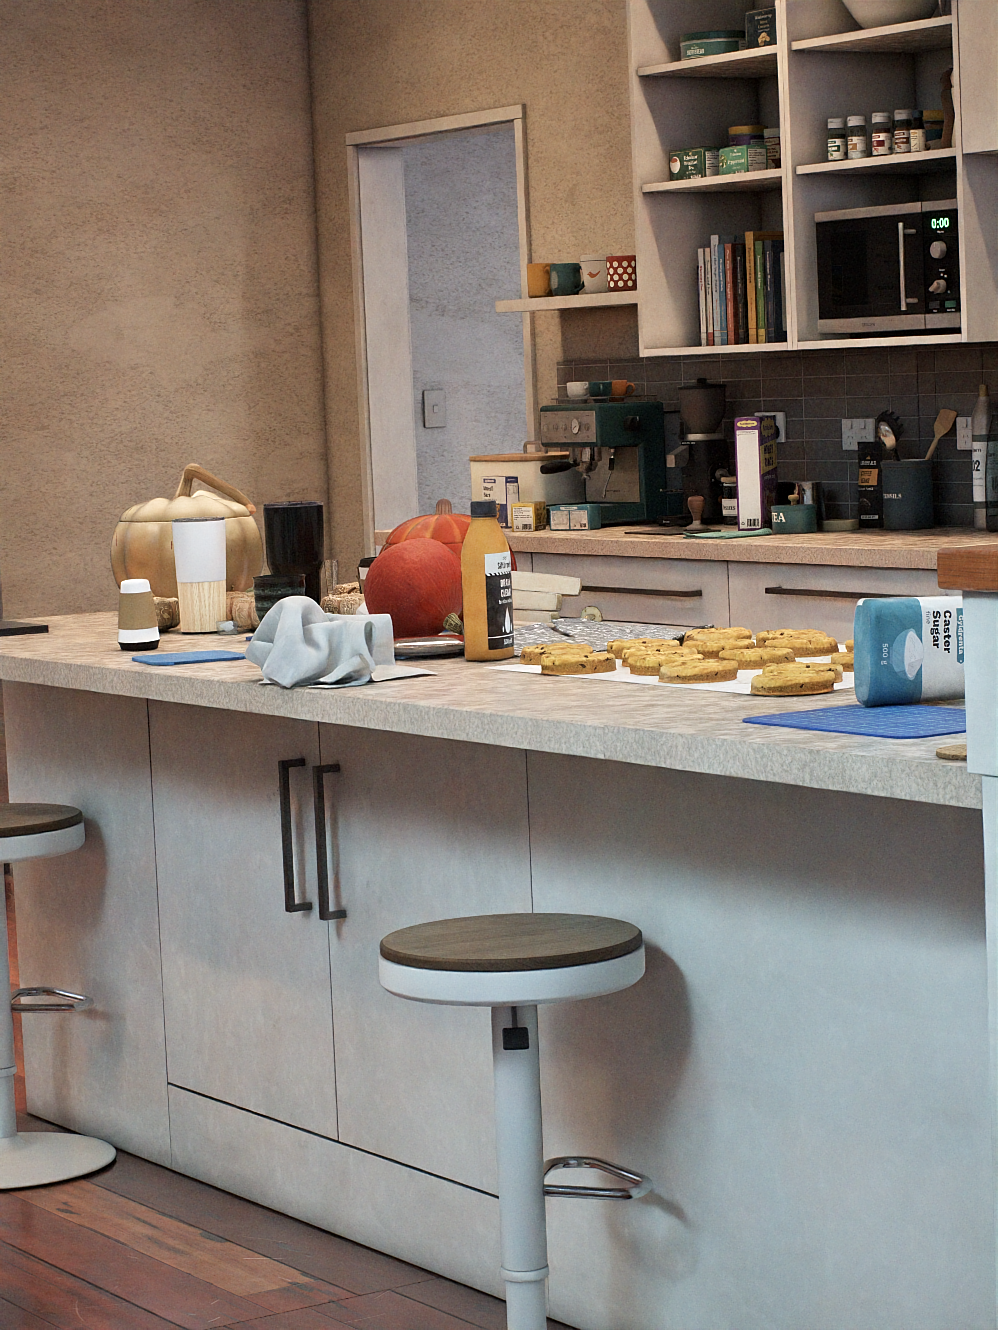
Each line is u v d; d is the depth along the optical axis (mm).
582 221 8753
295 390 9929
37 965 5765
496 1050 4065
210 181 9727
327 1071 4915
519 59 8938
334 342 9906
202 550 5264
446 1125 4637
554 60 8798
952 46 7402
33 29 9380
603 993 3954
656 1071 4188
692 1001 4108
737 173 7545
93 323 9539
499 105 9040
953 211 6934
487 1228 4568
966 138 6857
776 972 3956
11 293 9388
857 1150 3853
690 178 7811
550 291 8704
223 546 5291
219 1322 4503
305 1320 4496
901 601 3729
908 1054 3759
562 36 8757
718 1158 4090
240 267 9800
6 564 9426
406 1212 4753
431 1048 4653
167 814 5287
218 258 9757
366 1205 4850
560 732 3771
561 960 3914
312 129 9907
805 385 8002
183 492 5792
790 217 7375
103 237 9541
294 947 4968
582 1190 4067
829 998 3873
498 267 10314
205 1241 4933
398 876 4689
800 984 3918
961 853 3650
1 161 9347
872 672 3718
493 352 10321
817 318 7423
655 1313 4237
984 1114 3655
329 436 9979
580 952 3930
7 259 9375
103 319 9556
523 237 8972
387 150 9750
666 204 7909
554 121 8823
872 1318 3856
